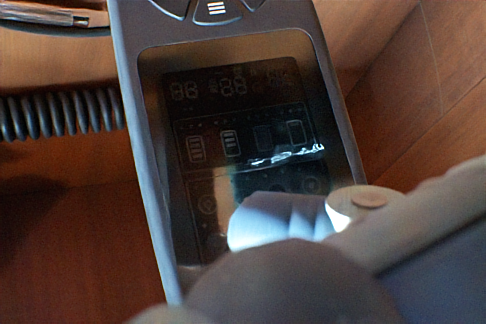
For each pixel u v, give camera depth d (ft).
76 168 1.329
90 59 1.002
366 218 0.193
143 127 0.622
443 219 0.181
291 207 0.325
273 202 0.326
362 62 1.206
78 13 0.871
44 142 1.202
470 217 0.183
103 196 1.428
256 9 0.686
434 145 1.088
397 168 1.194
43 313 1.307
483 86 0.967
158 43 0.657
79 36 0.925
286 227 0.319
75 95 1.038
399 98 1.166
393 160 1.203
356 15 1.061
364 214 0.311
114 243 1.395
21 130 1.013
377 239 0.174
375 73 1.229
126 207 1.432
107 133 1.226
